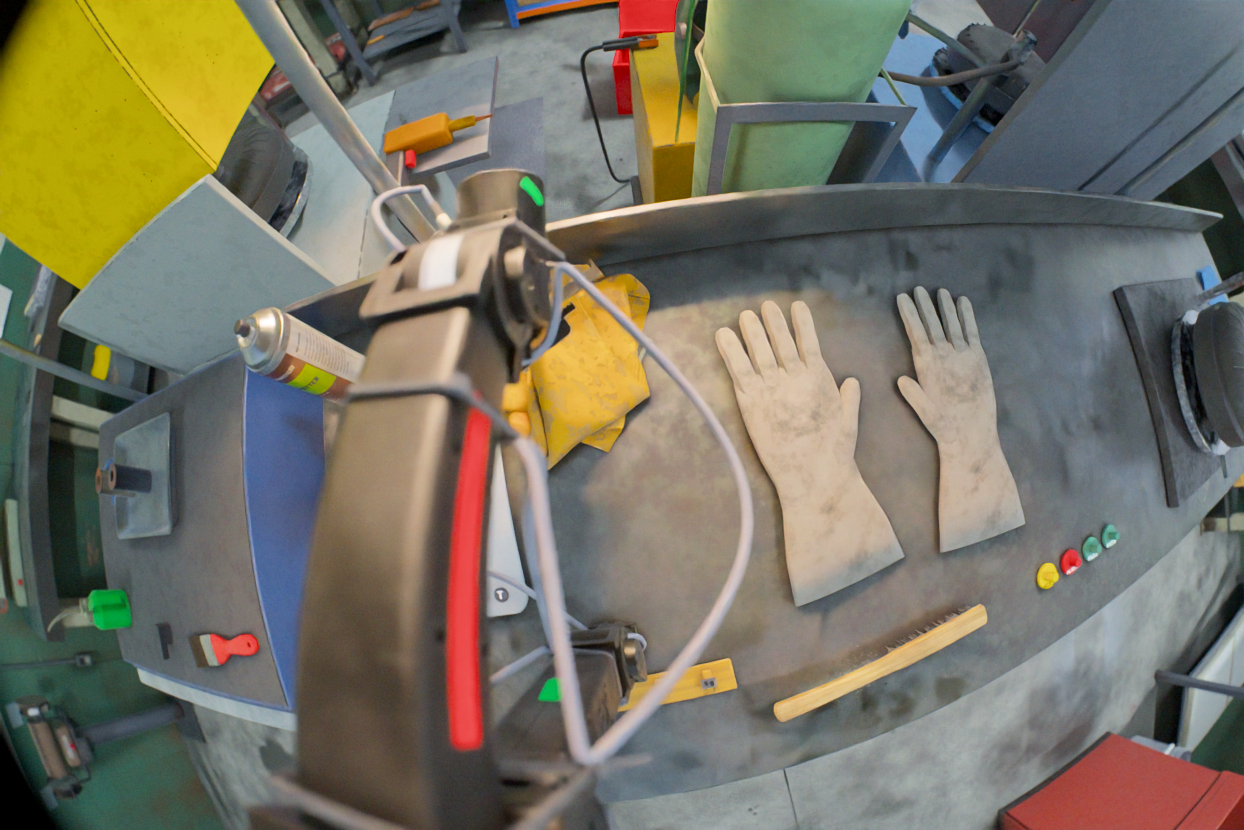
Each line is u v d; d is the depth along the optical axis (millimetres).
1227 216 1406
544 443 461
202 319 422
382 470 114
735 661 460
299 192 561
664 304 548
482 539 138
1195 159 545
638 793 407
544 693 228
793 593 472
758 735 440
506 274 188
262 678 330
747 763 429
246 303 456
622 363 508
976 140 847
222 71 226
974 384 543
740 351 524
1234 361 438
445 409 131
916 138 819
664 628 463
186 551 345
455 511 122
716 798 1105
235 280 400
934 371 545
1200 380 510
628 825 1049
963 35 724
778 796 1121
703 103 544
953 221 615
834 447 511
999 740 1204
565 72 1688
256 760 825
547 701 216
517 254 192
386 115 681
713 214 497
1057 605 504
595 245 501
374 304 154
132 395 362
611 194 1546
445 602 103
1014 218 628
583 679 253
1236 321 449
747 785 1126
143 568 309
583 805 115
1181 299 653
